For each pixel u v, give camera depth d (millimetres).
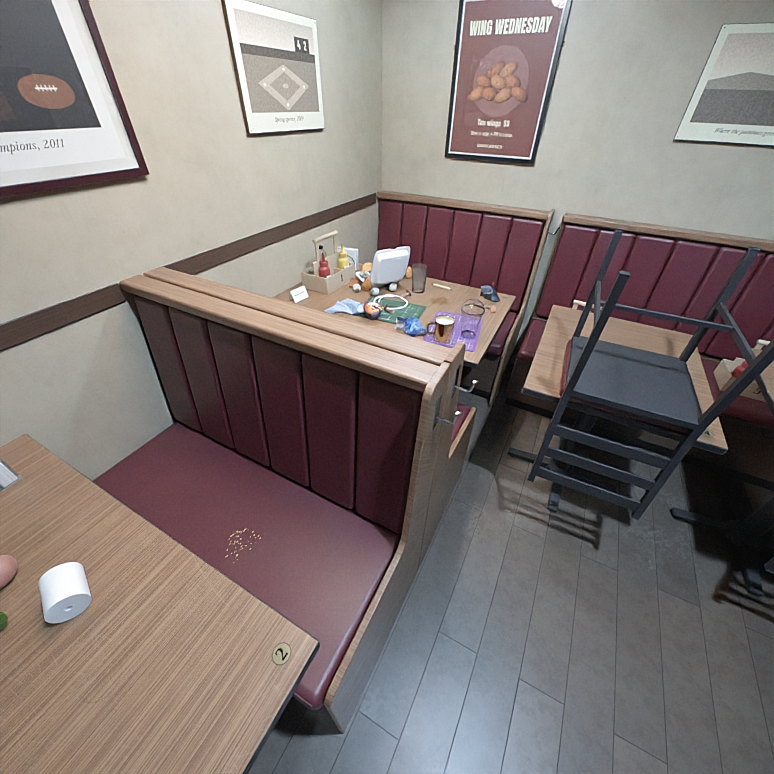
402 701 1141
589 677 1195
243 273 1571
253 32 1248
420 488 916
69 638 641
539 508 1701
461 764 1031
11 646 628
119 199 1066
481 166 2015
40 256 945
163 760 523
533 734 1083
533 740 1072
